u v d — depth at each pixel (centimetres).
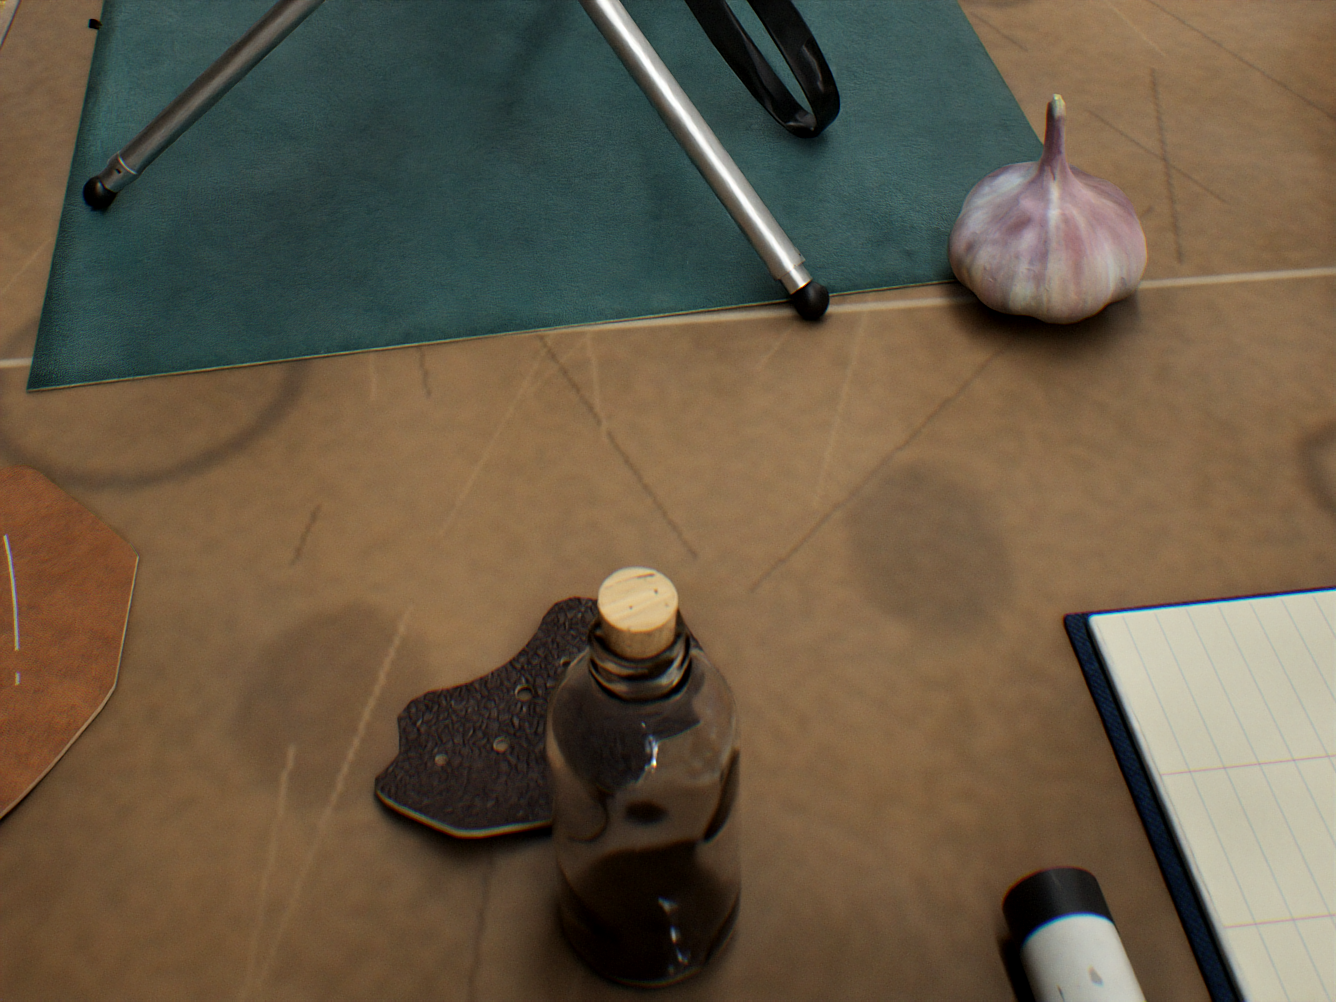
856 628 45.2
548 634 45.2
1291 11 68.8
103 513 49.6
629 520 48.6
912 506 48.5
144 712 44.0
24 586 47.4
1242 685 42.3
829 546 47.5
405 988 37.8
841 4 70.6
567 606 45.9
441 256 58.4
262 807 41.6
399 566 47.6
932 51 67.4
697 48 68.3
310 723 43.5
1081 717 42.7
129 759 42.9
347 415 52.5
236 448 51.5
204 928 39.2
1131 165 61.0
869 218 59.0
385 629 45.8
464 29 70.2
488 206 60.5
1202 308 54.7
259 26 59.3
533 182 61.5
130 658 45.4
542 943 38.5
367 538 48.4
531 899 39.4
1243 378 52.1
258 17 71.7
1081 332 54.1
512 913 39.1
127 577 47.5
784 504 48.8
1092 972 35.4
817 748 42.3
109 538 48.6
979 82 65.5
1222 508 48.0
